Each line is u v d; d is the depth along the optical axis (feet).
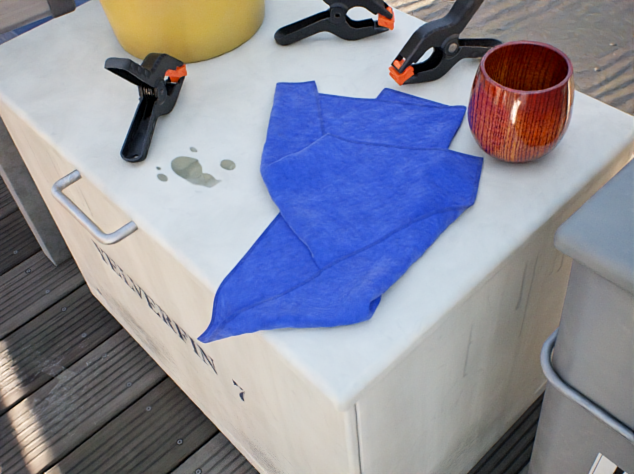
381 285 2.104
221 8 2.912
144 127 2.729
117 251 3.199
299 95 2.823
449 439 2.981
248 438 3.355
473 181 2.429
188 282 2.565
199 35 2.959
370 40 3.059
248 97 2.871
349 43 3.058
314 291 2.173
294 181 2.460
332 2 2.929
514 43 2.385
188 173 2.599
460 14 2.662
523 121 2.260
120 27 3.015
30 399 4.072
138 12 2.871
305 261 2.264
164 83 2.737
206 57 3.056
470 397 2.874
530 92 2.204
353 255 2.237
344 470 2.412
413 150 2.544
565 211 2.493
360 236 2.296
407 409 2.414
